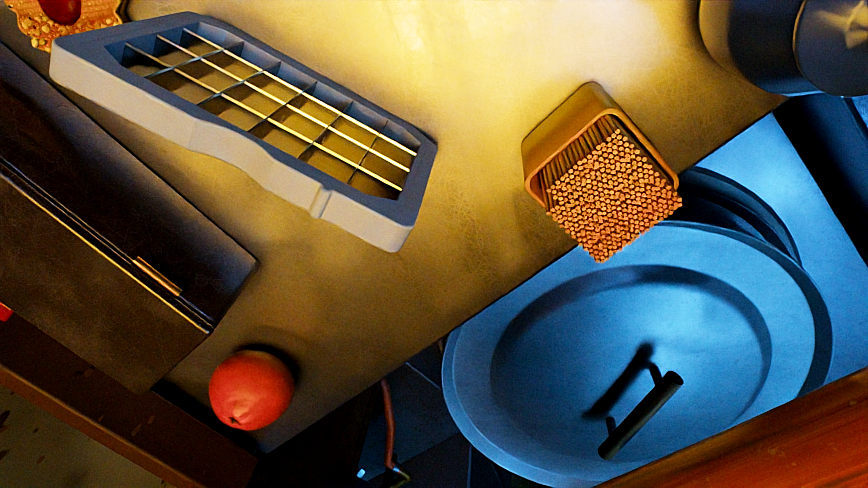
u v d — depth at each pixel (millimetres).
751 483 116
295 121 210
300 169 171
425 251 299
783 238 592
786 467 112
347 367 358
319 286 321
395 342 340
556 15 224
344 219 177
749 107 237
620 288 526
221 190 290
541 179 231
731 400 593
